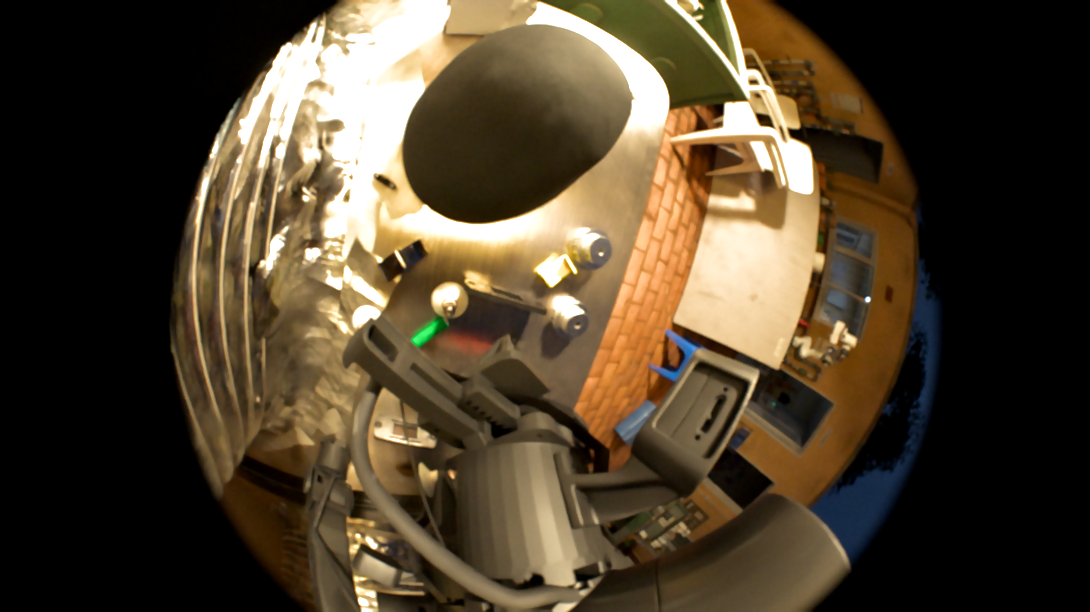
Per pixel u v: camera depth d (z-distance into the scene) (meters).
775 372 4.073
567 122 0.116
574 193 0.249
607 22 0.162
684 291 1.477
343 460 0.196
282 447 0.141
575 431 0.100
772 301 1.129
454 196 0.154
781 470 1.669
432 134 0.110
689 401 0.058
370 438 0.241
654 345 1.578
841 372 1.212
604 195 0.266
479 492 0.057
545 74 0.085
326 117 0.063
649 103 0.225
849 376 1.067
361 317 0.184
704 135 0.752
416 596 0.061
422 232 0.194
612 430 1.835
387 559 0.080
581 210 0.262
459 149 0.121
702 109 0.933
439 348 0.251
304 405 0.165
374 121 0.111
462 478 0.065
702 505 2.649
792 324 1.048
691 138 0.827
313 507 0.082
